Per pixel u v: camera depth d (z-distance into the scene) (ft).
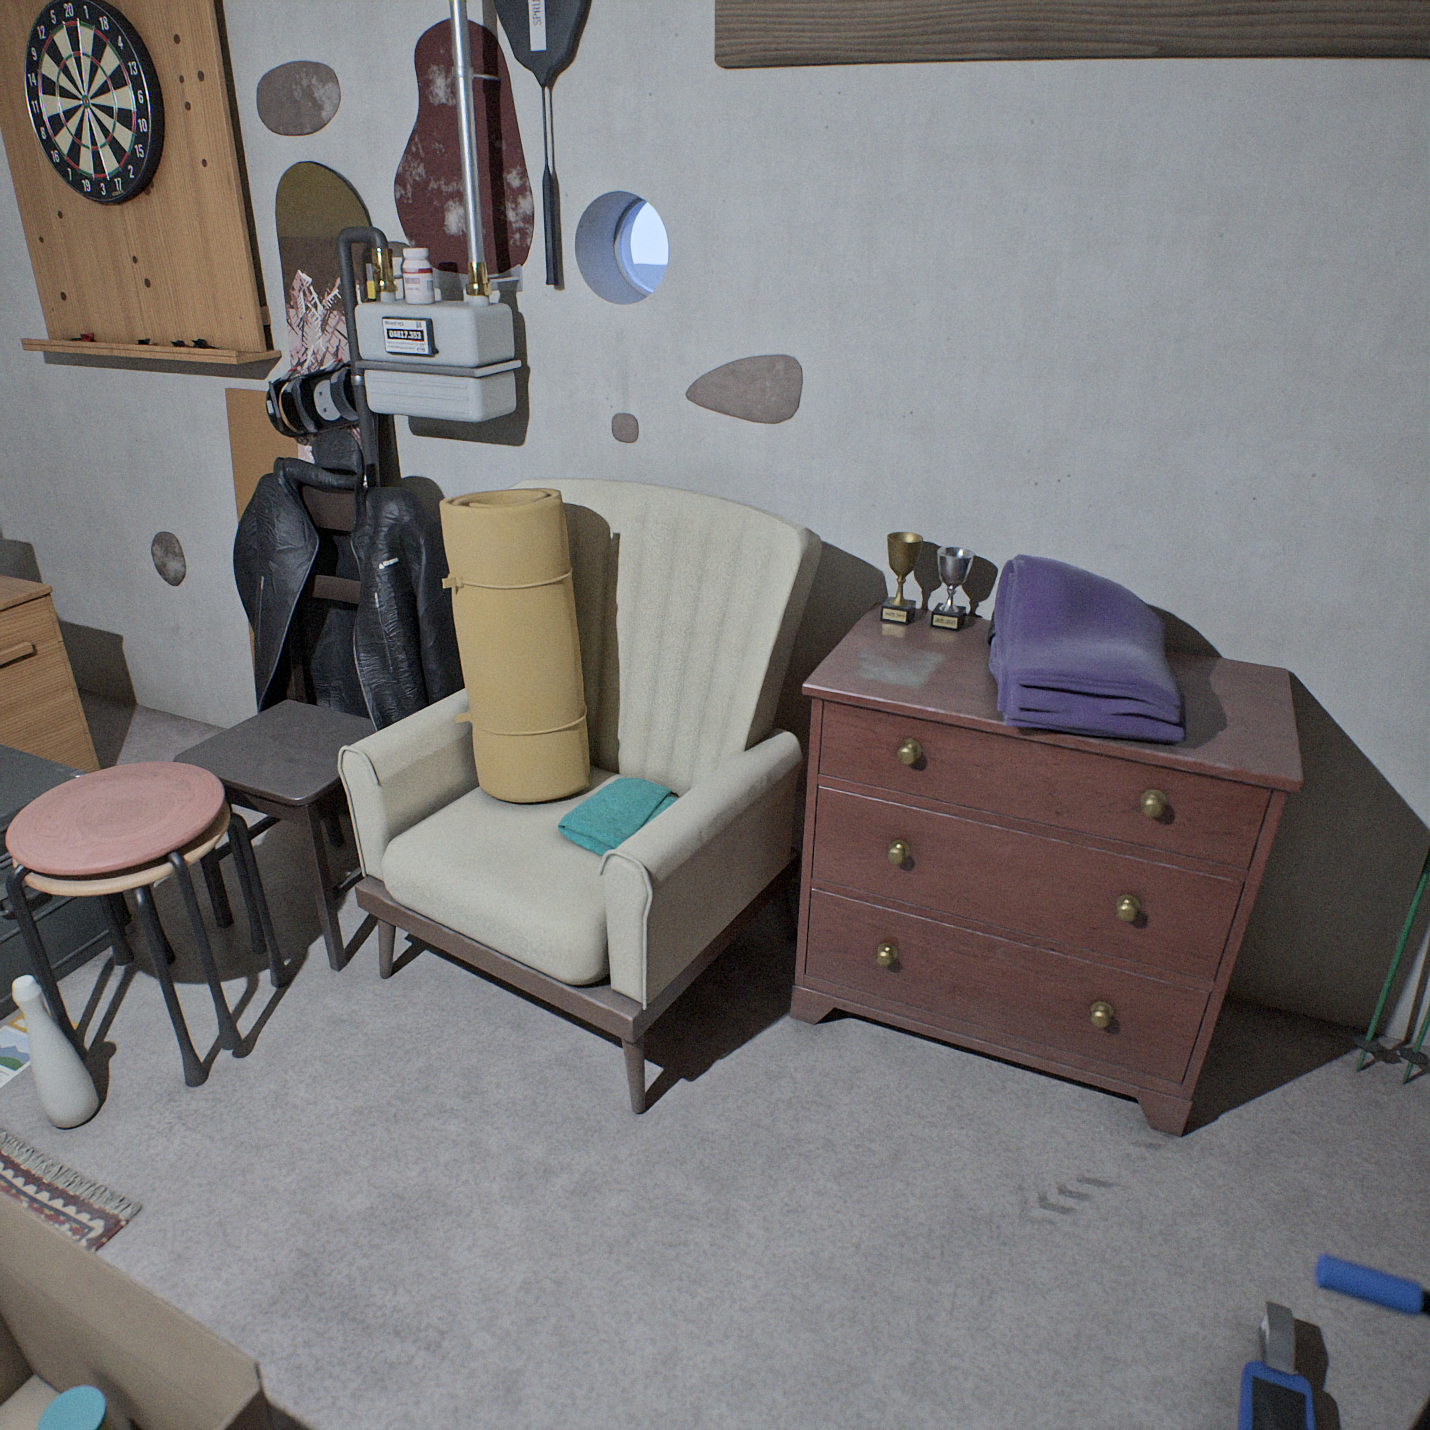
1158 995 5.826
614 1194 5.781
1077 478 6.280
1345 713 6.181
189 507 9.666
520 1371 4.864
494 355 7.107
